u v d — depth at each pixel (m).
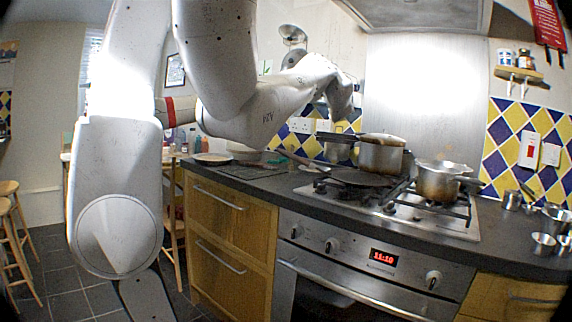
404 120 1.077
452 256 0.466
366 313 0.624
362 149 0.993
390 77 1.097
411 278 0.541
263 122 0.320
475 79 0.846
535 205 0.692
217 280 1.091
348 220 0.636
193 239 1.185
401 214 0.648
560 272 0.259
